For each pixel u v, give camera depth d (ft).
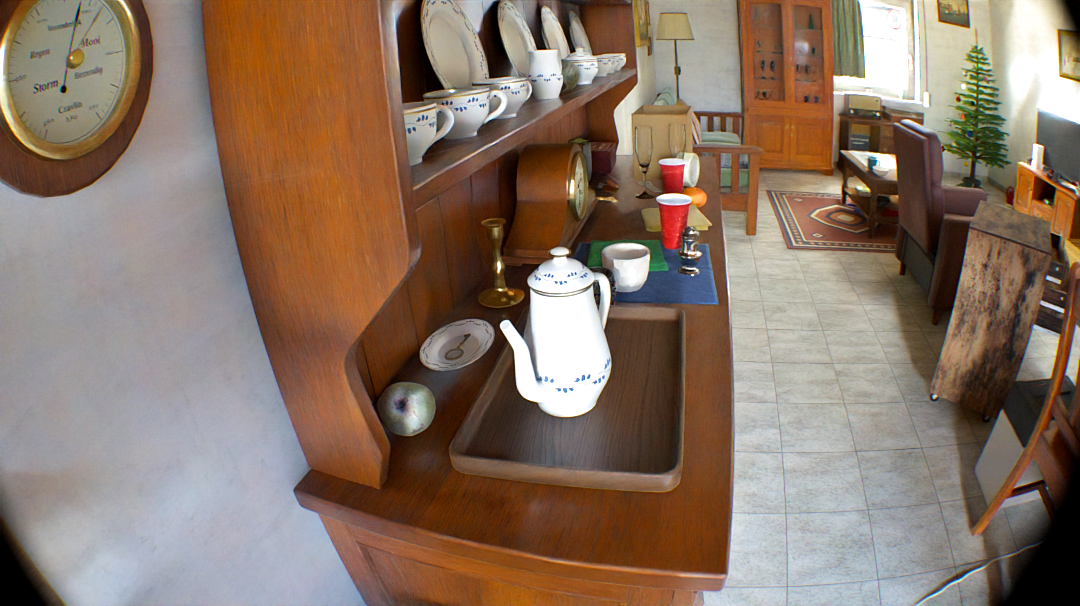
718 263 3.662
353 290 1.582
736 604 3.832
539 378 2.167
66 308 1.065
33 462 0.873
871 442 5.393
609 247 3.486
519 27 4.082
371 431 1.813
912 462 4.858
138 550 1.185
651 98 17.061
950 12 13.802
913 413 5.642
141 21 1.165
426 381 2.641
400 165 1.400
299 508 2.046
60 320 1.041
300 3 1.290
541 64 3.281
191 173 1.535
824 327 8.053
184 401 1.503
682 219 3.852
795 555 4.193
